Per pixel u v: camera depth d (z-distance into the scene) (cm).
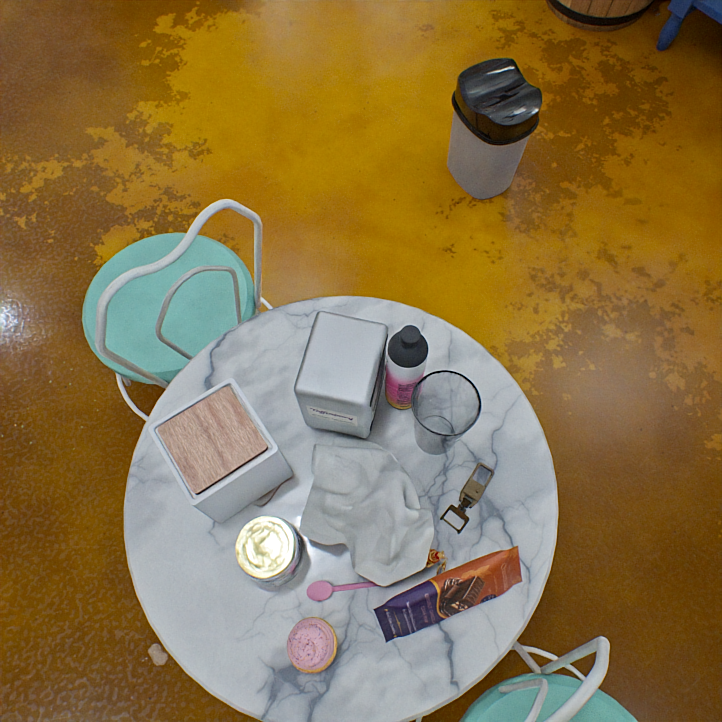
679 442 161.4
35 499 156.4
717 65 217.5
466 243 187.9
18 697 138.6
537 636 142.5
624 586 146.9
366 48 223.0
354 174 199.3
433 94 213.5
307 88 215.0
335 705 72.5
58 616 145.1
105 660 141.1
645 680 138.8
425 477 83.4
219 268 100.3
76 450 161.6
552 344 173.4
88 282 182.8
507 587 76.1
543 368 170.3
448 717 136.0
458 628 75.7
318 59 220.9
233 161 201.7
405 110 210.5
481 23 228.0
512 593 77.4
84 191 196.8
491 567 72.7
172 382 89.5
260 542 71.0
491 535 80.3
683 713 136.4
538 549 79.5
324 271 184.1
